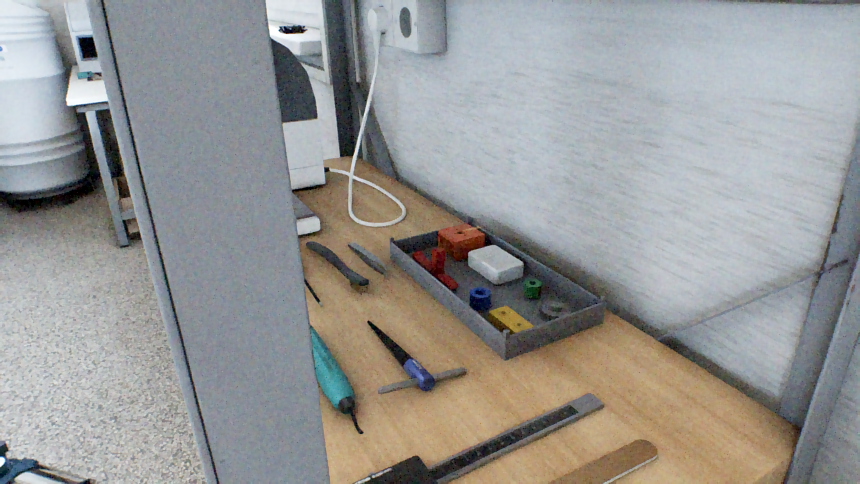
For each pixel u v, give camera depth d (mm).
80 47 3056
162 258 132
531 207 697
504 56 678
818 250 409
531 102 653
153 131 121
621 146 551
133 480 1496
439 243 707
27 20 3011
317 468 177
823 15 371
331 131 1289
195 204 131
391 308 593
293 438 169
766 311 456
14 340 2103
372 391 475
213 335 144
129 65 114
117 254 2767
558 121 621
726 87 444
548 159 649
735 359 492
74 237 2966
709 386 472
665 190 517
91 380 1883
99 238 2947
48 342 2088
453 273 655
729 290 483
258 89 129
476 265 652
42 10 3153
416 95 893
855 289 344
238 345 149
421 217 820
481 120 750
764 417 437
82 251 2806
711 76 453
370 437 428
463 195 835
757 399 481
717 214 476
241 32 123
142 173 123
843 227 368
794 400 426
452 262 680
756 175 438
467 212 836
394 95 962
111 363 1968
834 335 357
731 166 455
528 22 628
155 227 128
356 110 1066
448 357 515
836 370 377
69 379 1888
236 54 124
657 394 465
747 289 467
